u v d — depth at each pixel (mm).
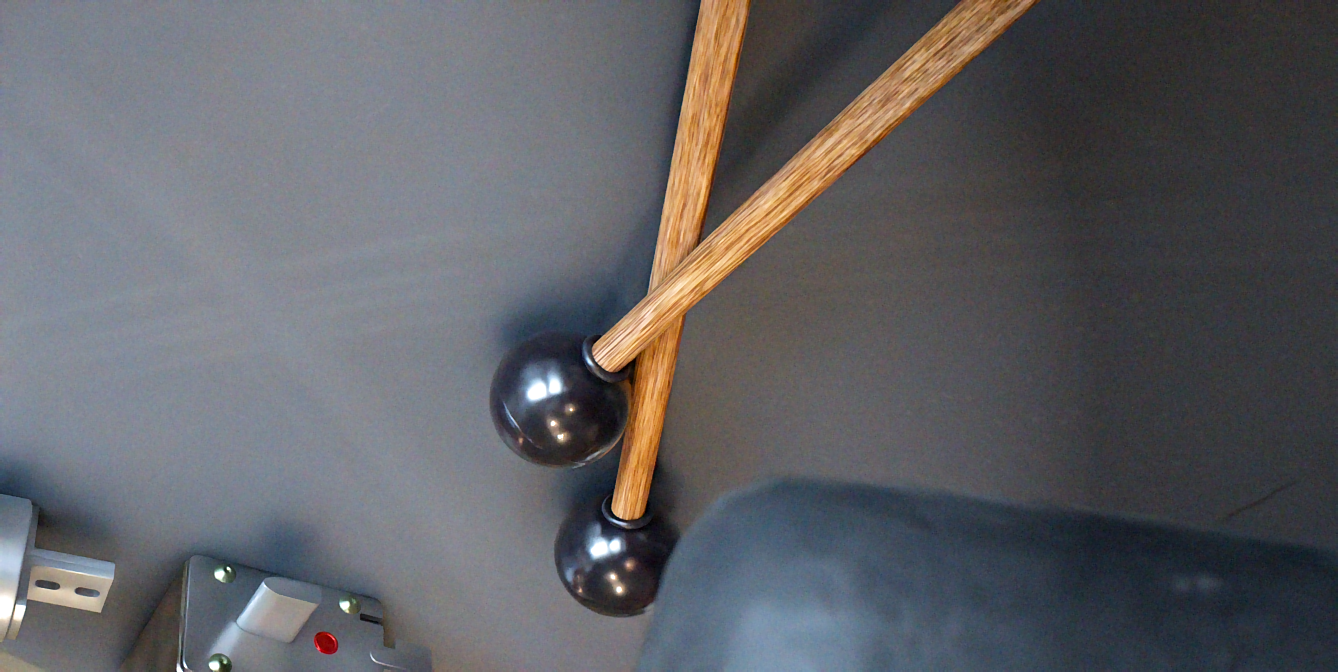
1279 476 349
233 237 315
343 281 322
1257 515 358
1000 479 354
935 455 350
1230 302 315
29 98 294
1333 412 335
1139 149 291
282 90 290
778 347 329
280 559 385
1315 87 280
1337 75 278
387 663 384
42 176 307
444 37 281
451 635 404
